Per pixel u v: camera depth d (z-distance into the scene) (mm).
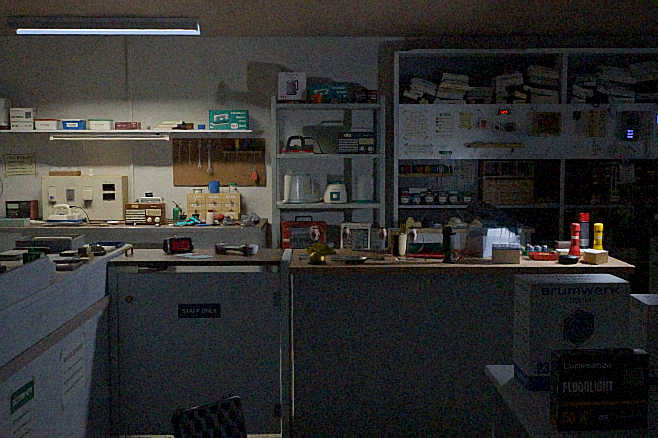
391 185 6150
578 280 2219
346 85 5873
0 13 5061
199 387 3805
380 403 3765
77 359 3297
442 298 3726
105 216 6015
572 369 1877
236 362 3796
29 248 3579
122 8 4863
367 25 5544
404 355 3747
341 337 3737
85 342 3408
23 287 2710
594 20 5370
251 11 4967
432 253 4034
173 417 3187
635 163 6192
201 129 6018
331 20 5321
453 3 4705
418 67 6118
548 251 4004
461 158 5941
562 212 5980
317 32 5879
